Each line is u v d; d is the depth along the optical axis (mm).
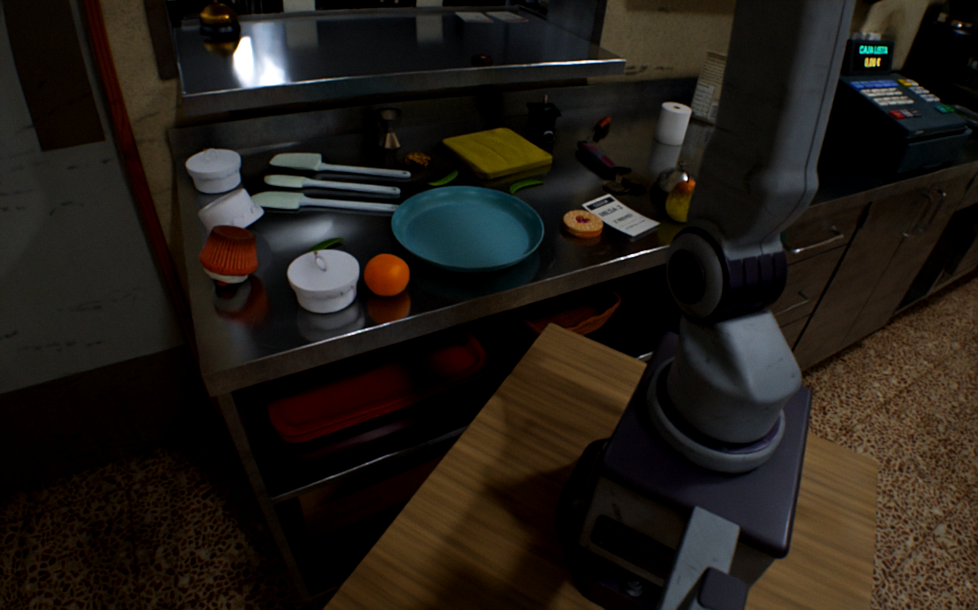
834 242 1382
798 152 363
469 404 1100
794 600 584
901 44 2091
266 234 835
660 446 474
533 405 769
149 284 1200
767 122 360
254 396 1051
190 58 972
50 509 1279
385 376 1098
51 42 842
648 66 1491
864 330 2003
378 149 1107
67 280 1090
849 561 626
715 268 414
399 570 569
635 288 1472
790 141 355
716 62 1372
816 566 618
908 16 2003
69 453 1320
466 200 964
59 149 948
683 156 1255
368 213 914
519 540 612
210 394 629
